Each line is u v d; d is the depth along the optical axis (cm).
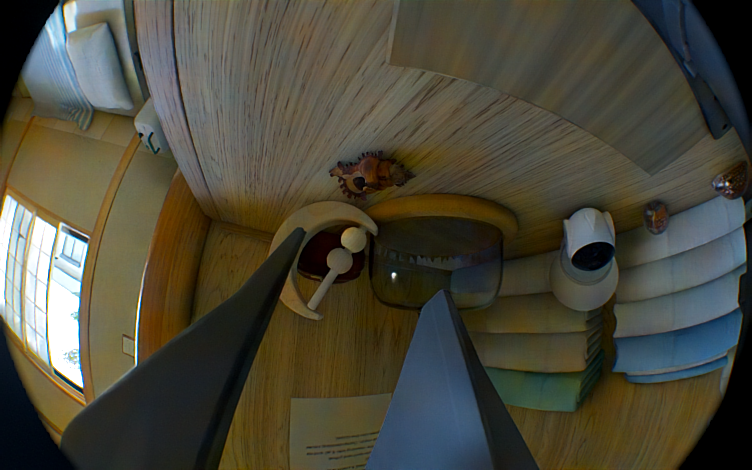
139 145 87.2
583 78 5.6
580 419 29.7
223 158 16.6
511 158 13.8
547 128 10.5
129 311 68.5
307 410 32.0
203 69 8.3
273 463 24.7
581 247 15.9
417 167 16.5
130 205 80.5
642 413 14.6
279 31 7.1
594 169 12.4
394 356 43.5
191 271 28.2
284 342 34.3
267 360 32.0
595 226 15.0
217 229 33.6
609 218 14.9
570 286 20.2
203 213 31.1
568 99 6.9
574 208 18.5
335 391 35.7
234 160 16.9
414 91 10.2
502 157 13.9
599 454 17.9
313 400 33.2
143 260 80.3
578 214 17.3
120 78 48.3
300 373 33.9
